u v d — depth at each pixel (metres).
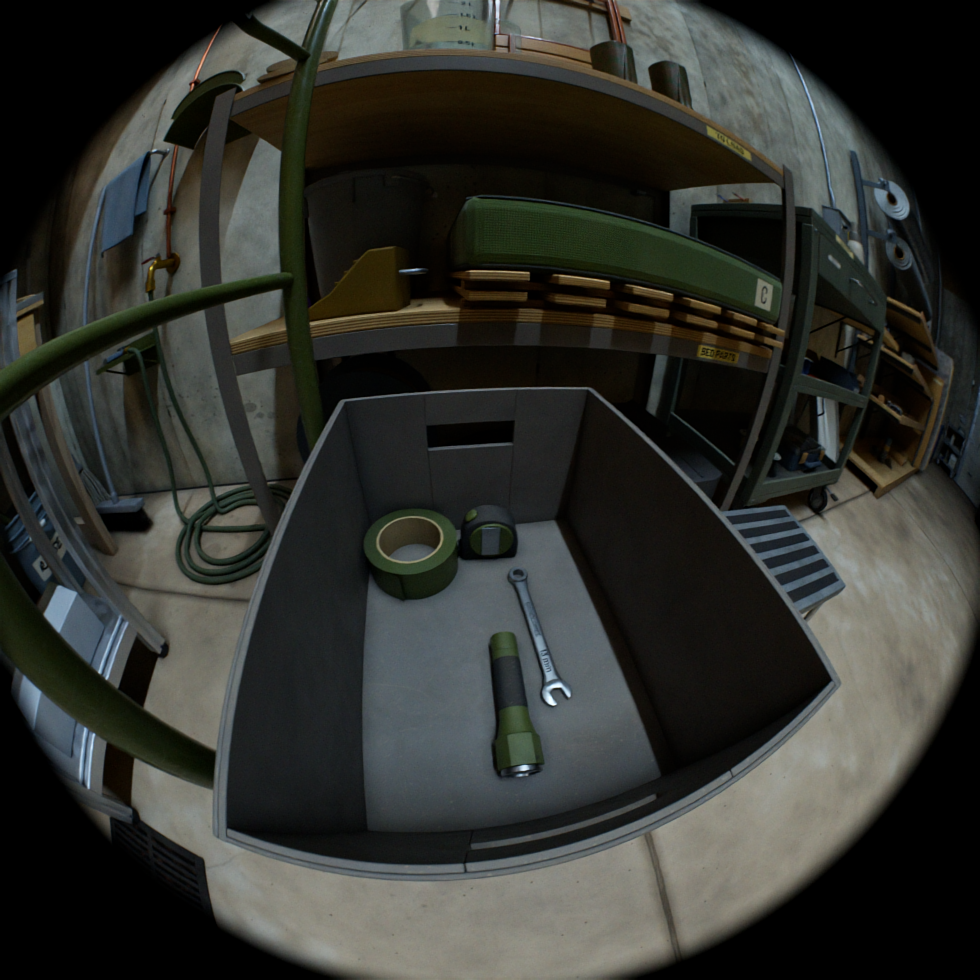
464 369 0.897
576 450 0.442
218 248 0.256
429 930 0.114
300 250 0.229
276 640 0.146
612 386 0.985
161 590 0.555
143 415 0.736
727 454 0.827
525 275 0.327
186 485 0.923
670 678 0.238
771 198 0.583
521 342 0.408
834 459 0.985
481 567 0.429
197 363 0.716
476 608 0.376
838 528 0.749
